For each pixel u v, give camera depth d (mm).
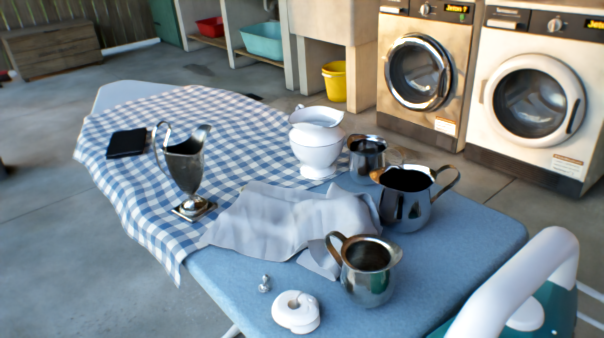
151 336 1514
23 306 1678
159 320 1573
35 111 3528
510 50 1980
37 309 1659
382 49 2566
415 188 600
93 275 1802
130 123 953
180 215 631
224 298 498
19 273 1844
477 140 2295
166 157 579
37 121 3335
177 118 961
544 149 2031
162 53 4858
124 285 1740
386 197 554
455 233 565
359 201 573
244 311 476
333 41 2868
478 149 2314
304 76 3346
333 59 3452
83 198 2328
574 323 433
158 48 5069
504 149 2192
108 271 1817
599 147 1911
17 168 2681
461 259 524
